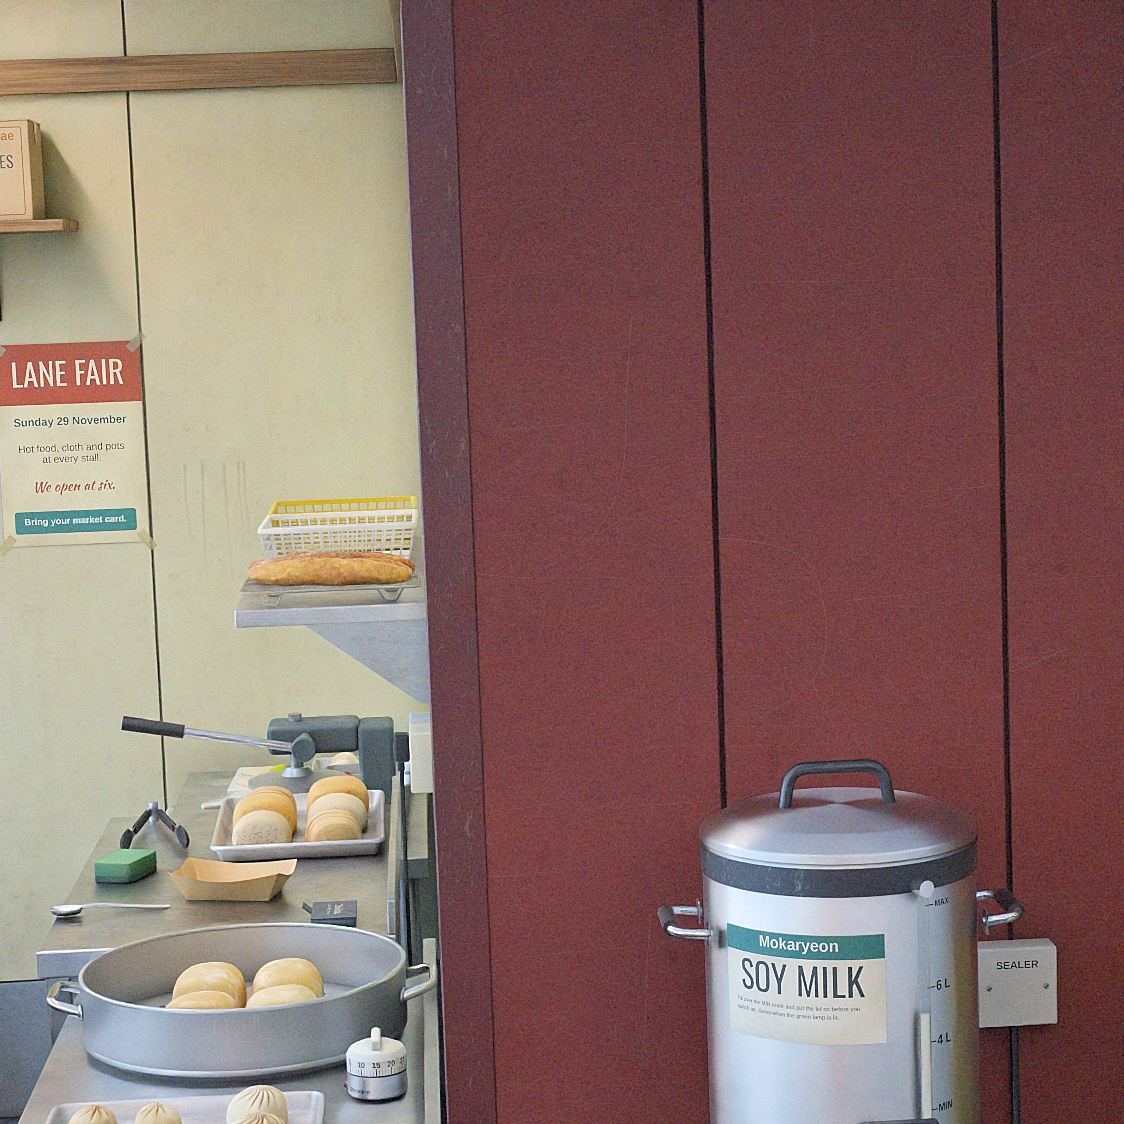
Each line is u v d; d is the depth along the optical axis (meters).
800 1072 2.366
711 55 2.635
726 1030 2.420
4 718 5.519
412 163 2.628
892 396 2.684
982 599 2.713
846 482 2.691
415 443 5.501
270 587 3.692
